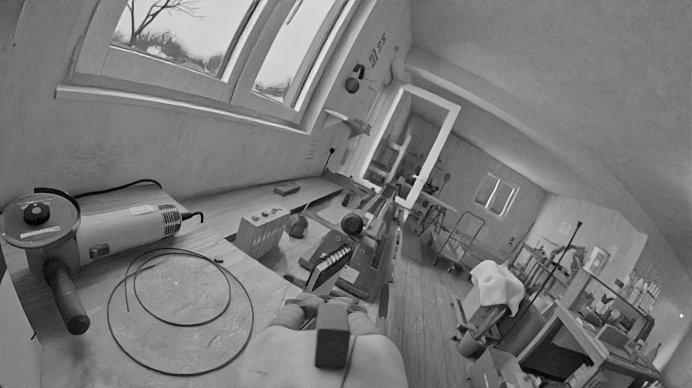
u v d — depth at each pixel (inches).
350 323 6.55
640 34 16.19
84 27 7.30
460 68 93.51
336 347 3.61
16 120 4.15
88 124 10.58
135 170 17.17
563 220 179.00
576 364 53.67
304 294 8.24
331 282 13.06
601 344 28.50
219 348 9.50
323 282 11.36
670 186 39.73
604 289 98.70
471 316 78.24
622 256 92.81
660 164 39.29
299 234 31.88
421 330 72.56
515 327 69.06
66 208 6.60
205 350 8.93
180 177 23.64
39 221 4.70
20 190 5.80
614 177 79.34
